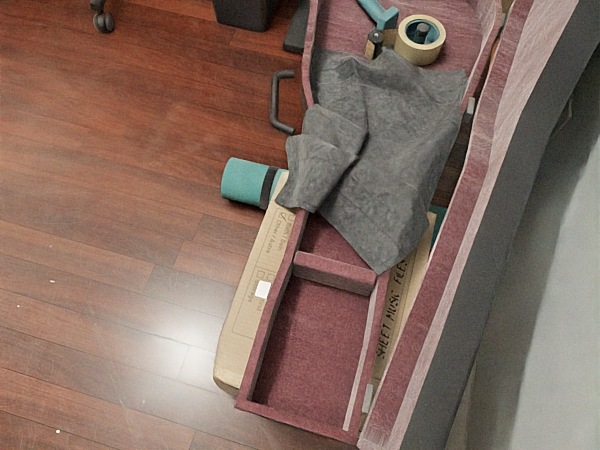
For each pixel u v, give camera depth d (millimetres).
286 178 925
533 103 585
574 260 687
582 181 726
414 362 669
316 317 800
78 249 1200
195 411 1045
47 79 1425
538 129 584
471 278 536
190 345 1104
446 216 727
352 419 665
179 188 1275
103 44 1485
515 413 745
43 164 1302
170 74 1438
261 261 853
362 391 680
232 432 1029
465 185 738
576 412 584
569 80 577
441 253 707
